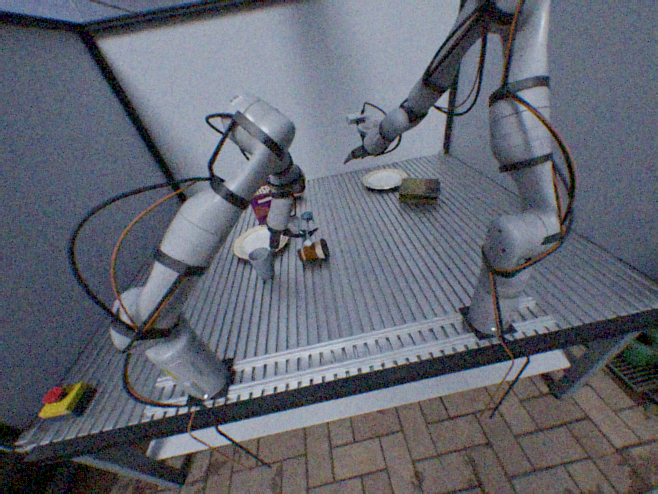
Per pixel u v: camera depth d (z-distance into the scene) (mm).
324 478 1015
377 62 1322
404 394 999
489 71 1166
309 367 674
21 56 832
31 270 736
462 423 1088
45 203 811
